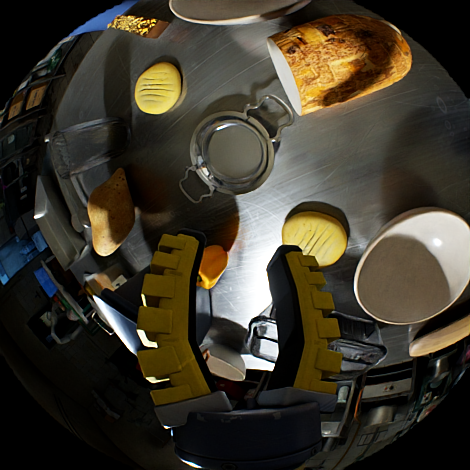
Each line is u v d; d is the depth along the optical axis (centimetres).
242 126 19.1
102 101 23.5
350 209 19.1
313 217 20.1
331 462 79.1
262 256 26.4
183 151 23.1
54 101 141.9
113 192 25.9
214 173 22.5
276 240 24.4
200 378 5.4
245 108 16.4
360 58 7.2
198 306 31.1
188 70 17.4
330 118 15.5
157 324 6.3
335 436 97.5
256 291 30.2
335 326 7.8
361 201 18.2
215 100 18.5
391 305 17.5
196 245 9.4
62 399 211.9
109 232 26.3
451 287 12.8
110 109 23.7
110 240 27.0
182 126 21.5
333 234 19.8
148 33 12.8
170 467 119.6
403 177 15.1
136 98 20.1
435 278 15.2
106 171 30.6
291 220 21.3
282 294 9.8
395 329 23.5
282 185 20.8
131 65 18.7
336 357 6.8
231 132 19.8
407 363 131.9
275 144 18.9
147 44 16.3
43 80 89.4
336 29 6.4
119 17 10.9
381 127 13.8
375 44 5.9
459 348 92.8
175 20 13.4
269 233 24.3
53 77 101.0
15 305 274.5
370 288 17.9
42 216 61.4
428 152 12.6
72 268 72.4
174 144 23.1
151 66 17.3
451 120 9.2
